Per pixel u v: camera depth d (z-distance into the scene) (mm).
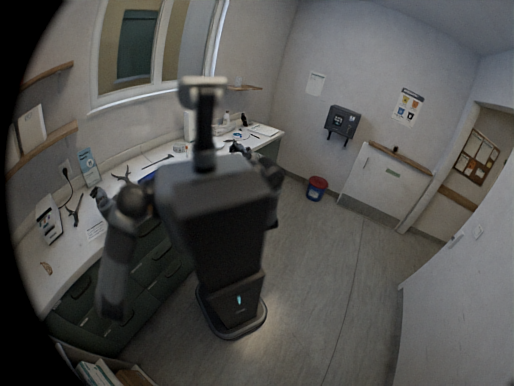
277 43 1711
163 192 312
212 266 344
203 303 857
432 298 953
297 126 2364
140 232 580
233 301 510
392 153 1858
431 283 1072
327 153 2381
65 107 247
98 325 245
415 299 1148
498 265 505
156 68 745
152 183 349
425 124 1712
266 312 948
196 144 353
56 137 201
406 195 2019
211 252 314
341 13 1457
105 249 218
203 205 256
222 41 1064
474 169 1601
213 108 326
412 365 623
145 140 880
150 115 842
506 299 322
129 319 460
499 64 683
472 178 1657
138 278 585
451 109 1487
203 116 320
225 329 768
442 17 841
